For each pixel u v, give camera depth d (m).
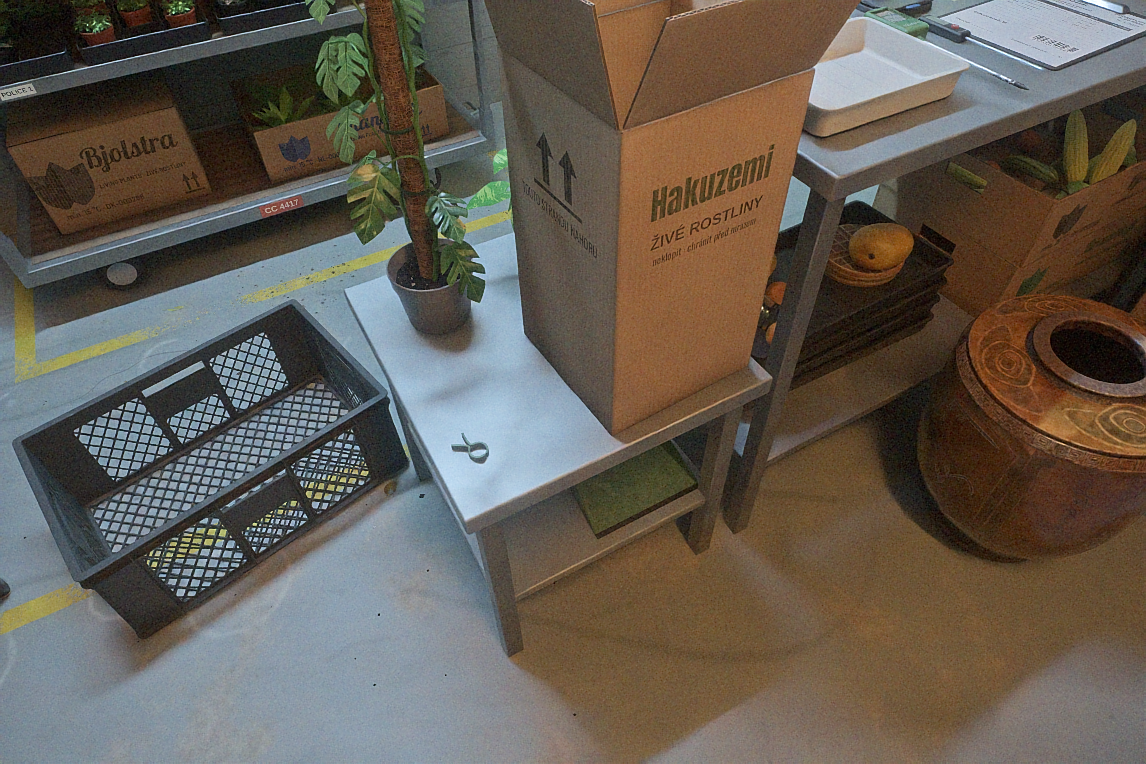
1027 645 1.295
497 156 1.163
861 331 1.413
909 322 1.564
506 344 1.114
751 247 0.880
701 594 1.377
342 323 1.927
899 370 1.471
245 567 1.418
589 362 0.942
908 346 1.519
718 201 0.790
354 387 1.572
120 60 1.611
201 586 1.368
